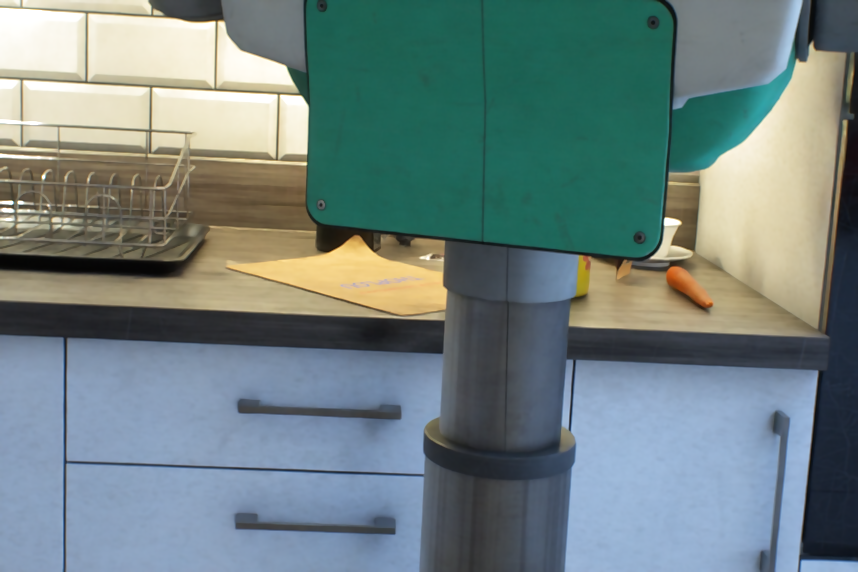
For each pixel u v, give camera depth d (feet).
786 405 4.928
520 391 3.071
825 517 5.008
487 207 2.791
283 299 4.921
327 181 2.909
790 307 5.265
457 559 3.132
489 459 3.057
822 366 4.830
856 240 4.826
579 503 4.948
